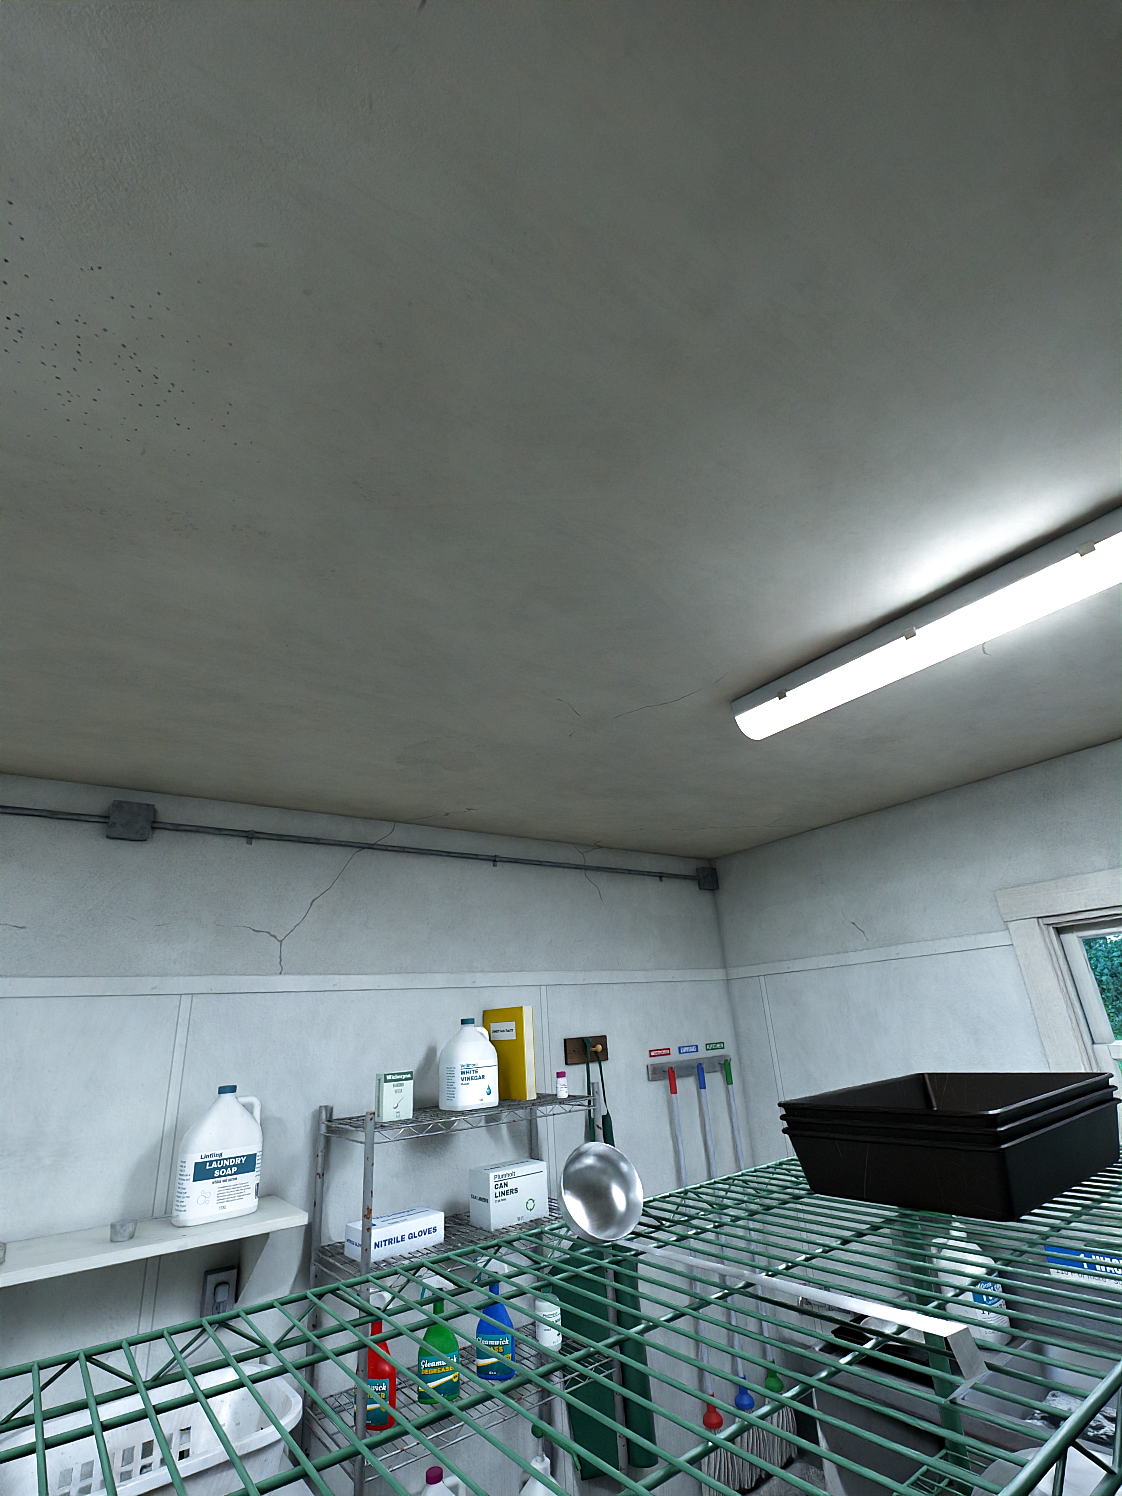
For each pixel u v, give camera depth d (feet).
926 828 8.417
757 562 3.825
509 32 1.696
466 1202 6.991
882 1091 2.666
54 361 2.430
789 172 2.032
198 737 5.480
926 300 2.438
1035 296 2.445
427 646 4.426
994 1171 1.783
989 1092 2.650
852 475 3.238
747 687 5.296
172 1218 5.180
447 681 4.885
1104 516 3.600
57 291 2.204
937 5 1.692
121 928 6.035
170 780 6.310
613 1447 6.672
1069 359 2.702
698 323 2.471
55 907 5.800
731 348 2.574
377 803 7.324
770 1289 8.901
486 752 6.182
